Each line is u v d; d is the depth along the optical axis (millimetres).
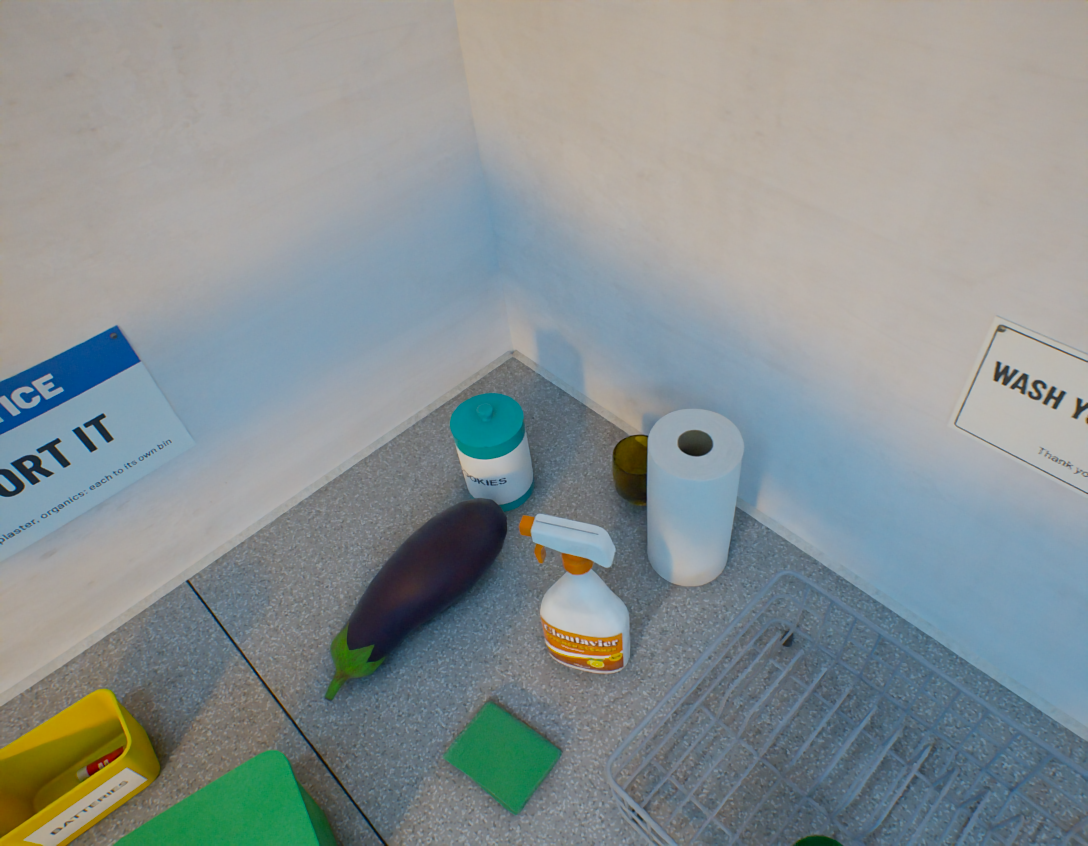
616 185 904
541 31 849
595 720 899
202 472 1011
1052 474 697
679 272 911
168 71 747
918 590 930
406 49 915
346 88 886
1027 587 800
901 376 761
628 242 948
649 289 971
